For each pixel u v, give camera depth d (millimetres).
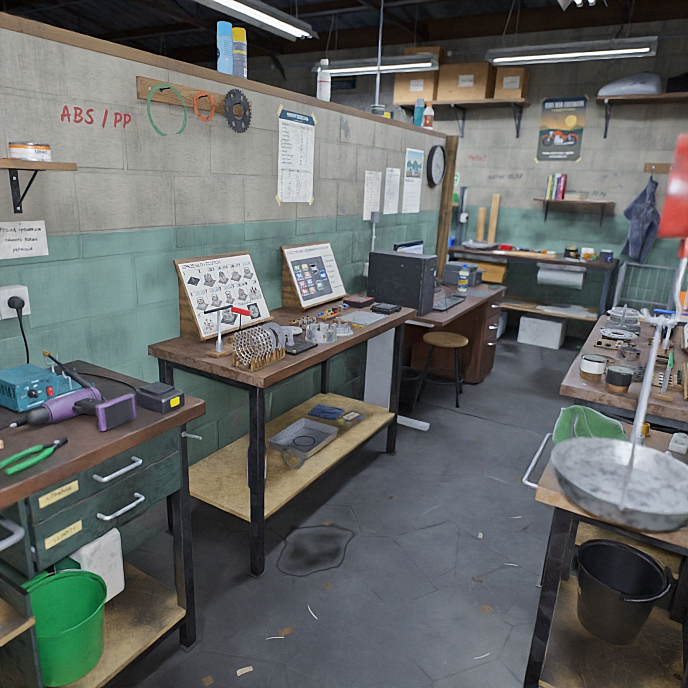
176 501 1599
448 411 3692
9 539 1043
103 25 6744
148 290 2019
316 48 6532
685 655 1820
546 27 5231
